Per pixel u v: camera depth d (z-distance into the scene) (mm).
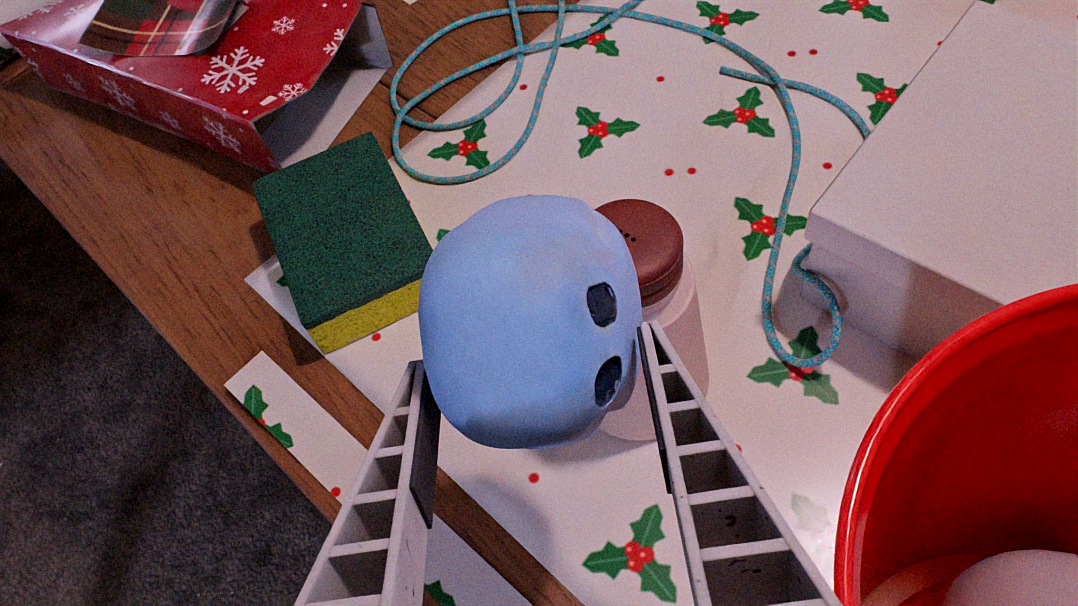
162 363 1340
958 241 300
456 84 485
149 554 1164
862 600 297
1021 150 317
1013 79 337
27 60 517
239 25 464
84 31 467
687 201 413
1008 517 277
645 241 270
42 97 538
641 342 184
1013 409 220
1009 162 315
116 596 1138
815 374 353
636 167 430
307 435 372
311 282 380
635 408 325
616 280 179
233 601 1110
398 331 396
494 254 165
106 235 461
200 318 419
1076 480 250
